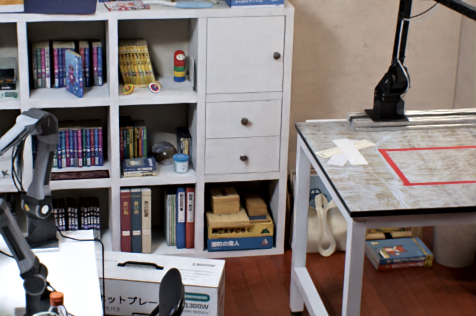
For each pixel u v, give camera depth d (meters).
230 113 4.641
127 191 4.683
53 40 4.710
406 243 4.908
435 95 5.102
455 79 5.086
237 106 4.635
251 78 4.601
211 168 4.717
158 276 3.837
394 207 3.416
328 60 4.956
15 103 4.475
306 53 4.928
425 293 4.587
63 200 4.943
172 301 3.147
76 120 4.853
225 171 4.732
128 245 4.754
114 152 4.618
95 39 4.724
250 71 4.589
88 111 4.847
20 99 4.495
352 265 3.463
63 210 4.868
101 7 4.465
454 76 5.083
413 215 3.431
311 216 4.925
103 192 4.995
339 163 3.762
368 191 3.534
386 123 4.072
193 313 3.820
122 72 4.671
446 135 4.047
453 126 4.115
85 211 4.875
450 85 5.096
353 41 4.943
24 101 4.478
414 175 3.670
